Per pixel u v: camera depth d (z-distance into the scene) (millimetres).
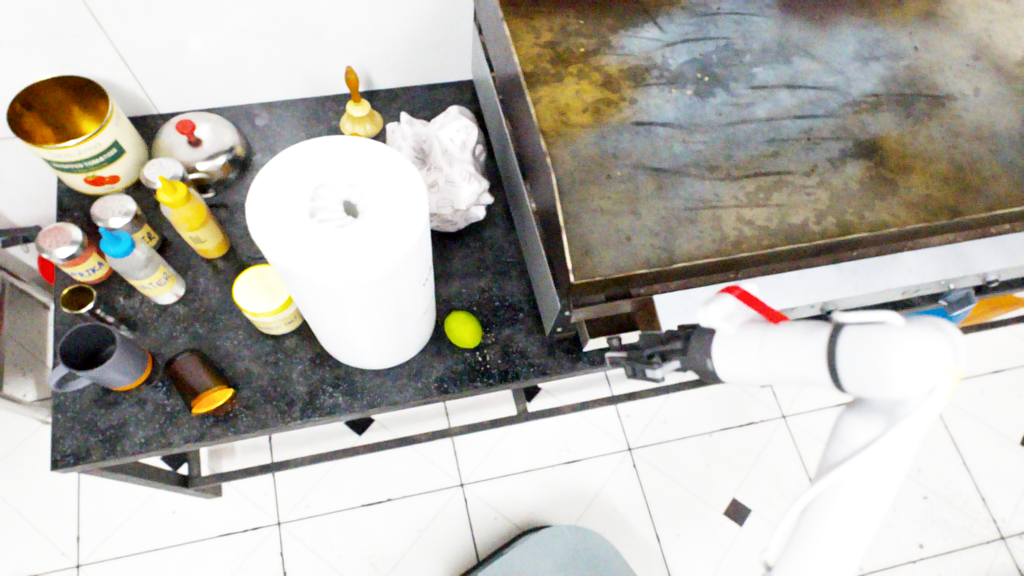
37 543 1468
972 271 963
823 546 591
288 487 1561
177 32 1057
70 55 1055
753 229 894
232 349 1045
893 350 511
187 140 1127
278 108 1243
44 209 1415
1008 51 1079
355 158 760
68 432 972
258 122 1226
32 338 1655
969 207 941
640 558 1562
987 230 992
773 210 910
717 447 1689
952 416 1779
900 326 520
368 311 806
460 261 1143
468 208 1020
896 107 1007
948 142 987
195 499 1533
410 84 1291
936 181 955
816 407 1756
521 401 1473
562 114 947
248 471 1360
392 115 1258
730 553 1584
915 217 925
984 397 1810
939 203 939
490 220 1182
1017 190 961
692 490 1638
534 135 866
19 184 1321
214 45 1098
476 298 1117
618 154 926
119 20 1013
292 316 1018
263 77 1190
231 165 1150
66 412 984
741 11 1065
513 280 1136
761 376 631
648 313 914
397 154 767
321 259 704
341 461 1596
